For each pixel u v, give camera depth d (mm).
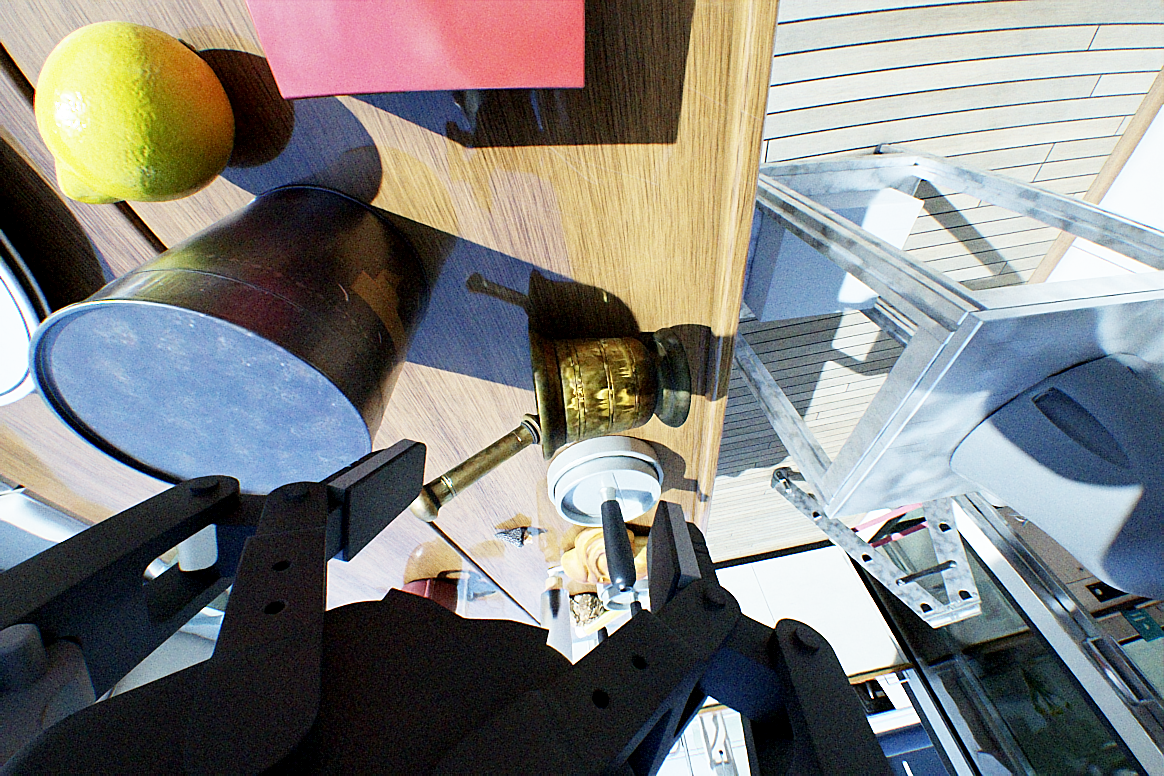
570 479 363
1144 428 336
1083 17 701
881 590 2744
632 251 245
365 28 120
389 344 175
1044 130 869
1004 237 1084
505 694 52
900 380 416
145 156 127
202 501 72
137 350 110
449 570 548
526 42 129
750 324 1206
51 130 112
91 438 130
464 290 246
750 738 70
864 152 871
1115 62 766
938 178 724
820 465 621
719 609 76
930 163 735
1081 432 369
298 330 126
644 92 185
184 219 189
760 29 158
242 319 112
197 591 72
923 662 2391
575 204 219
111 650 55
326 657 50
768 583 2532
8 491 687
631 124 194
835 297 863
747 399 1470
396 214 207
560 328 278
